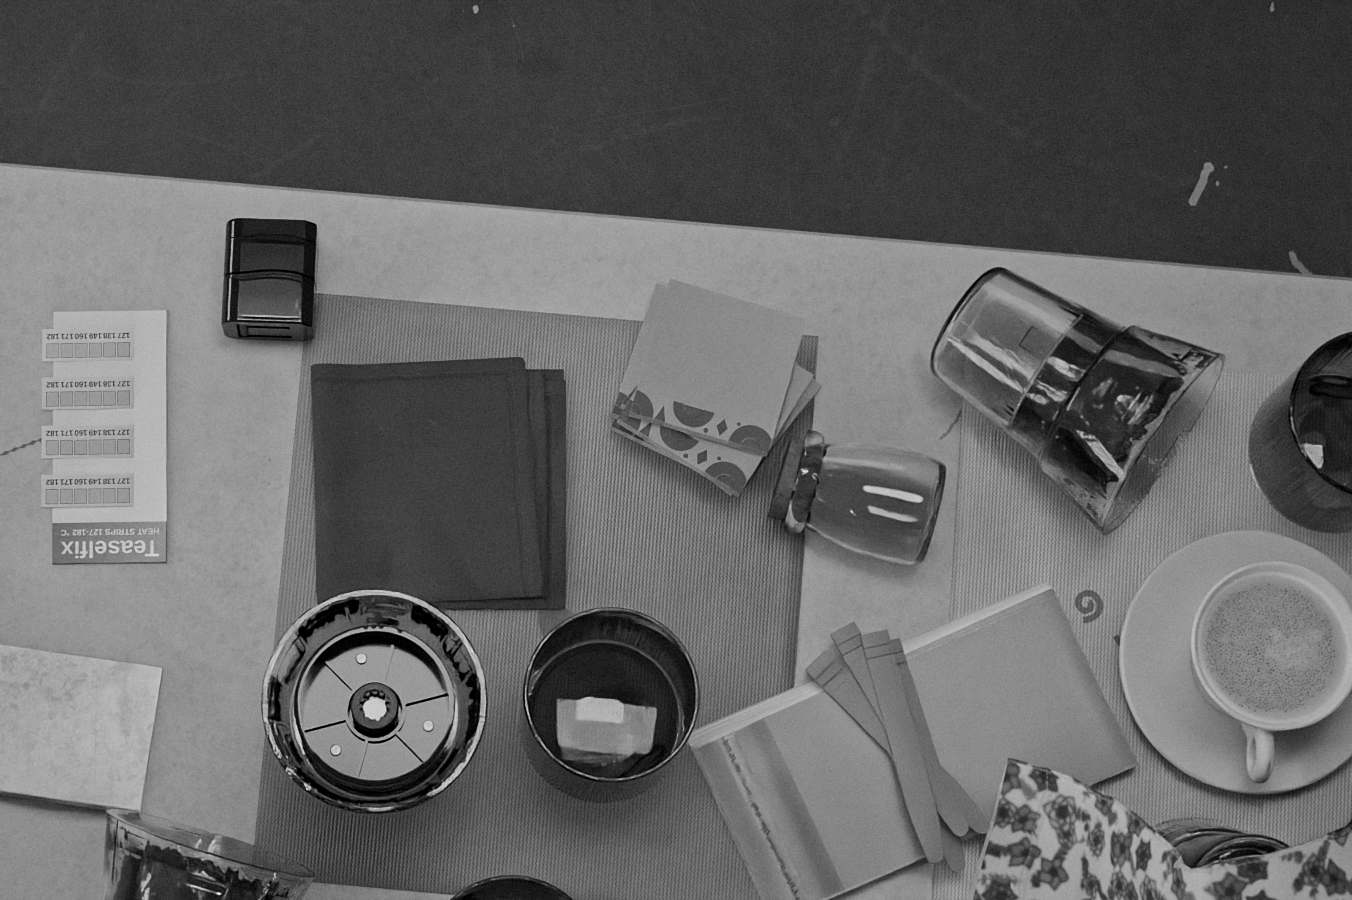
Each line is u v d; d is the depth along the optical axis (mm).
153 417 1835
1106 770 1782
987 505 1821
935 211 2703
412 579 1813
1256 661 1745
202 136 2723
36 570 1821
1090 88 2721
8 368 1843
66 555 1821
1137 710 1785
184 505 1827
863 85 2724
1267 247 2694
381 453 1826
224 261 1820
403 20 2739
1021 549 1816
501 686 1806
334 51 2735
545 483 1823
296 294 1808
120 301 1849
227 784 1798
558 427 1830
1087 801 1751
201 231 1856
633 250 1851
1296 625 1748
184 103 2728
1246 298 1842
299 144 2720
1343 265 2691
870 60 2728
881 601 1813
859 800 1780
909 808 1762
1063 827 1765
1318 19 2730
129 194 1861
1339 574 1798
